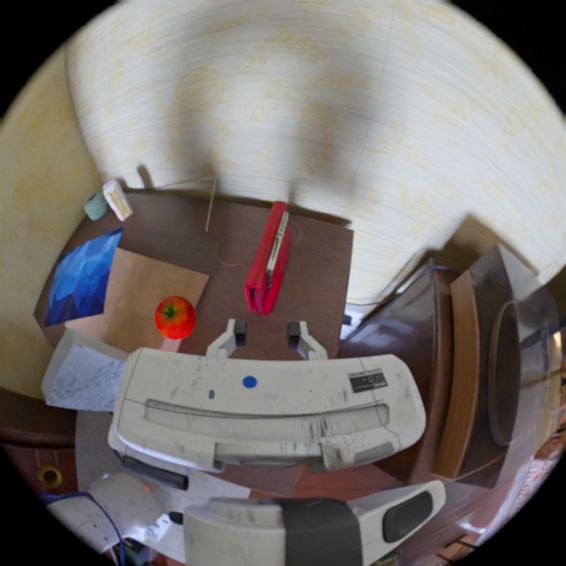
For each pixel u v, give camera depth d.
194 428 0.083
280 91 0.206
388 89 0.156
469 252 0.333
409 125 0.192
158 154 0.344
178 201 0.396
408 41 0.068
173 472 0.064
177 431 0.077
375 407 0.101
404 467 0.201
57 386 0.078
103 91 0.152
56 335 0.225
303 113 0.234
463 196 0.242
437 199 0.277
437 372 0.246
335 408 0.099
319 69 0.161
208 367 0.115
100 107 0.192
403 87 0.143
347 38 0.101
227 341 0.147
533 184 0.110
